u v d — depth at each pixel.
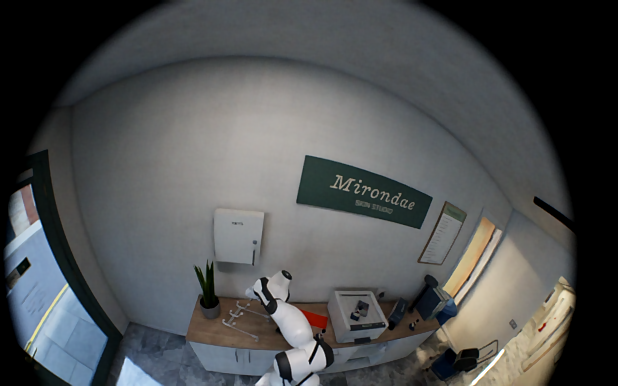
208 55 0.433
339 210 1.072
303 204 1.033
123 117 0.520
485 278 1.661
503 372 1.256
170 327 1.658
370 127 0.777
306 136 0.808
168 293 1.349
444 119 0.596
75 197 0.661
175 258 1.154
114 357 1.133
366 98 0.671
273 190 0.969
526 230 0.900
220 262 1.212
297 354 0.555
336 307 1.310
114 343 1.202
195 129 0.707
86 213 0.788
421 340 1.562
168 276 1.242
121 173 0.729
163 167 0.790
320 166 0.897
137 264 1.143
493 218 1.168
